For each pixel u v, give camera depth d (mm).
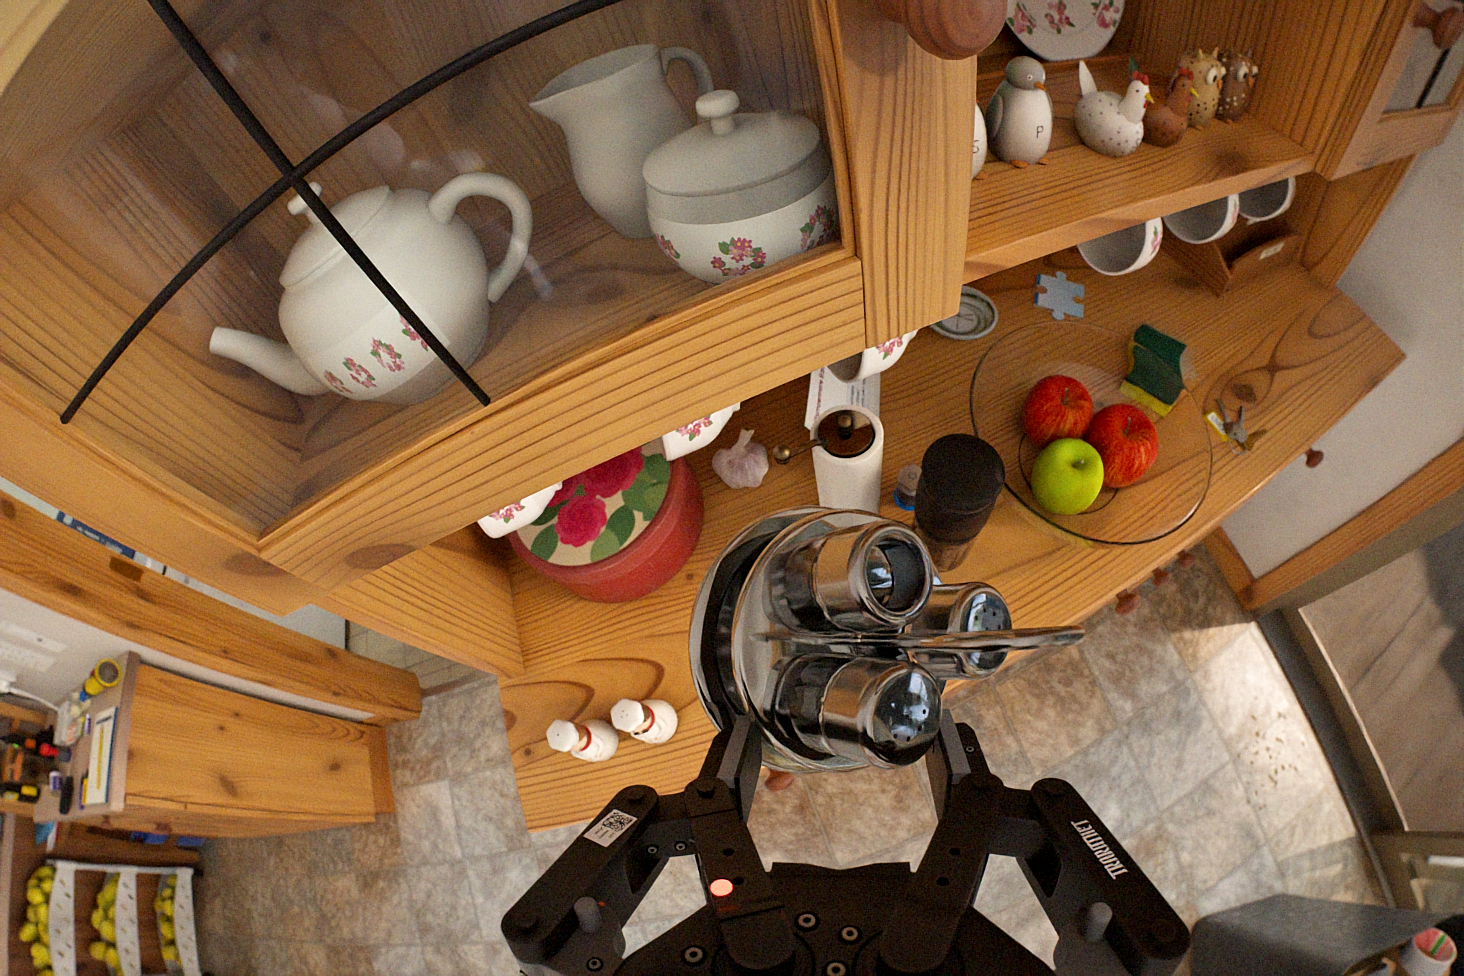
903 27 118
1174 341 461
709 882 88
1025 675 1086
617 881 102
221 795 780
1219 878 671
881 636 163
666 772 428
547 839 1171
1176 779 833
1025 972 56
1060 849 83
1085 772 926
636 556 453
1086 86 239
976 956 63
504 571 566
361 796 1199
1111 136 237
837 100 140
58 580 507
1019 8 301
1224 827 726
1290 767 715
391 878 1177
